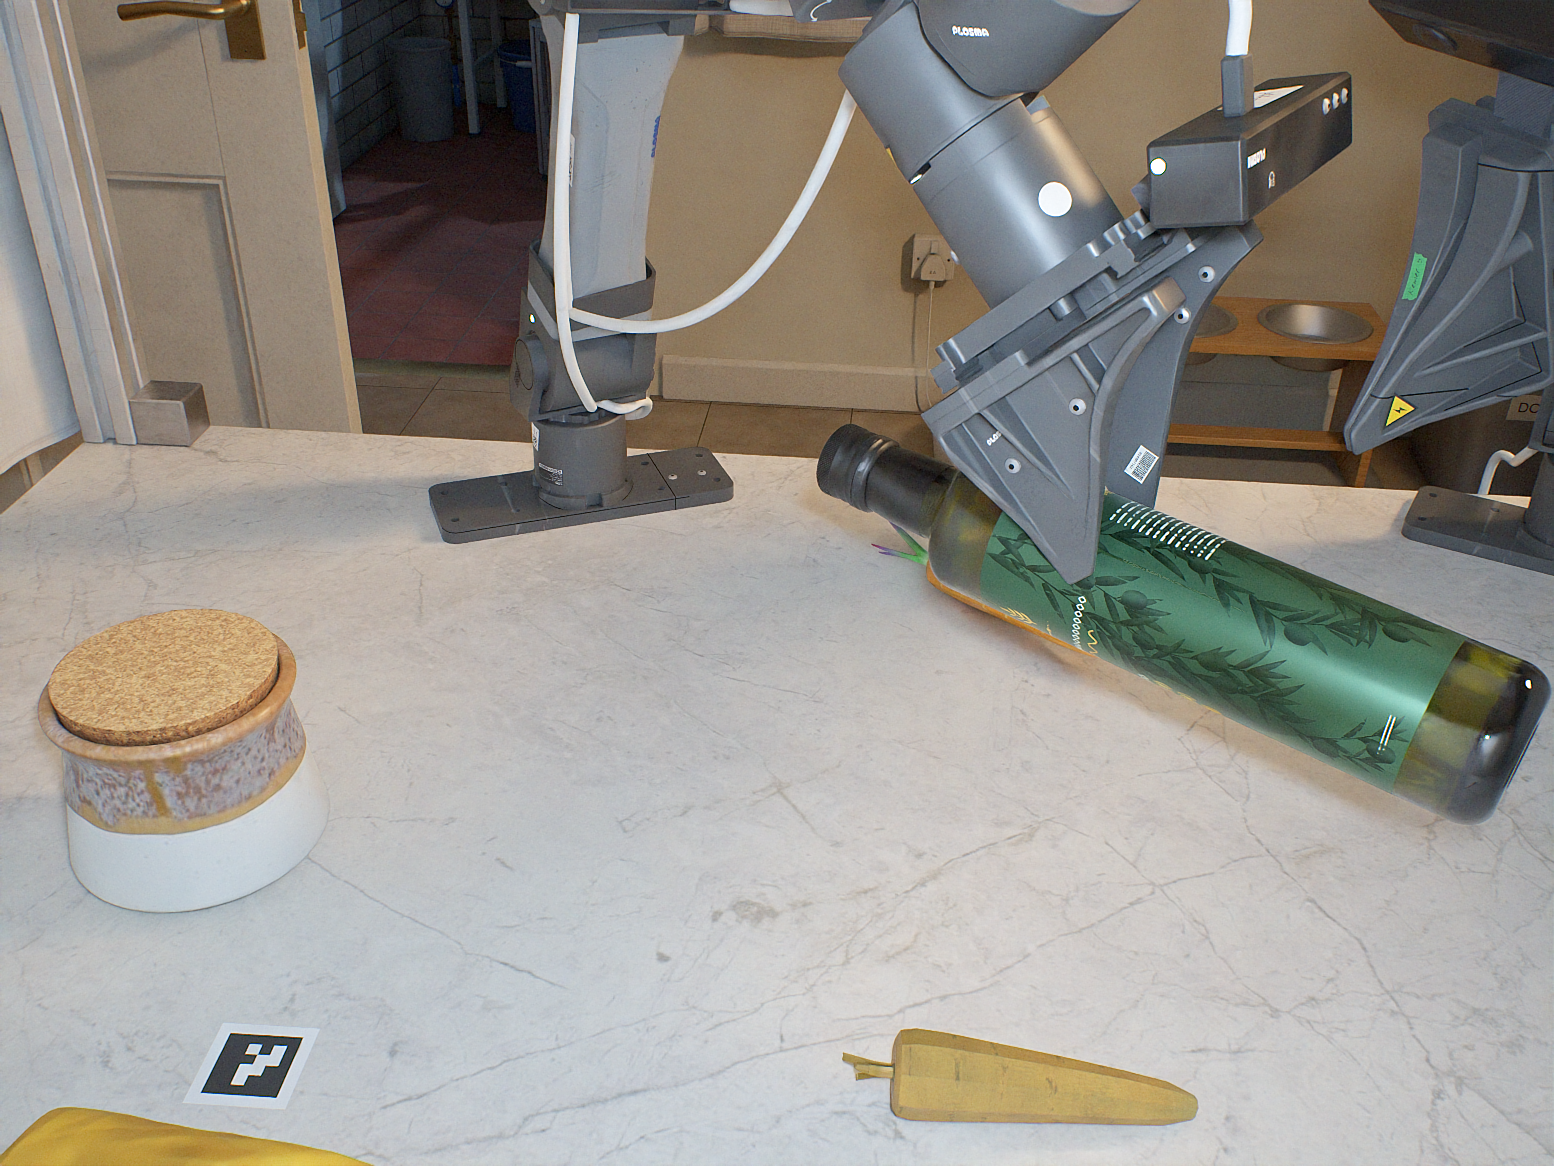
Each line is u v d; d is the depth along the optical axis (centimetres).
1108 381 49.5
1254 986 64.3
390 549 95.5
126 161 180.2
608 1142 56.9
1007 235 51.9
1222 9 273.2
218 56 172.7
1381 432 58.8
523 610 89.5
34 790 74.3
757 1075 59.7
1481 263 54.6
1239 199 43.7
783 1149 56.7
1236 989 64.2
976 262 53.2
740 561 95.0
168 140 178.4
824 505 101.7
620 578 92.9
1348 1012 63.2
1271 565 54.3
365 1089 58.8
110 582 91.5
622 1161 56.1
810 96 287.6
